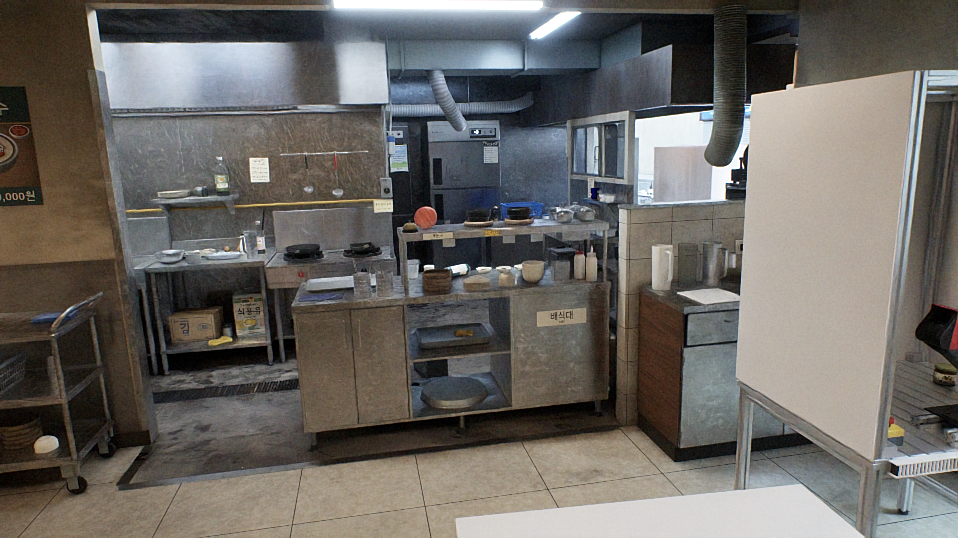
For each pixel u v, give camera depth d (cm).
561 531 139.3
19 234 317.3
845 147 176.5
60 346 331.2
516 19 470.1
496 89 797.6
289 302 537.3
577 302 347.4
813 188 190.4
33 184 313.8
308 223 522.6
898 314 166.3
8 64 301.9
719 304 293.2
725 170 602.8
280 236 520.2
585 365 356.0
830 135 181.9
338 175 524.6
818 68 362.9
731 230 342.4
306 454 332.6
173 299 511.6
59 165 314.7
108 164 318.7
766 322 218.0
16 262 319.5
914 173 158.6
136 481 310.4
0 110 304.8
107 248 326.6
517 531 139.8
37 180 313.8
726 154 384.4
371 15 440.1
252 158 508.6
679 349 297.4
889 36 313.7
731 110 367.8
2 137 307.2
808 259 194.6
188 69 408.0
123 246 329.4
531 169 827.0
